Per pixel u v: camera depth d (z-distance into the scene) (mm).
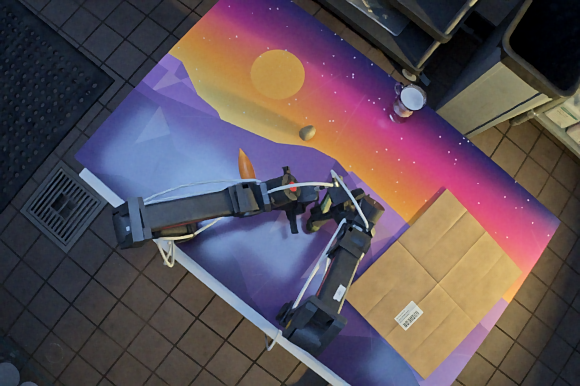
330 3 1987
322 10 2193
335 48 1410
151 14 2140
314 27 1417
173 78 1367
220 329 1956
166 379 1911
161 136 1340
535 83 1437
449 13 1682
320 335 904
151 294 1960
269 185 1026
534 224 1370
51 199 2053
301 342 900
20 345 1889
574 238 2109
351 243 1017
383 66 2169
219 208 968
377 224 1341
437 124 1396
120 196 1308
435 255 1334
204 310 1964
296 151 1357
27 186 1993
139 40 2117
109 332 1925
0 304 1908
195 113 1355
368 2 2019
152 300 1957
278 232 1321
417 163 1374
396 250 1329
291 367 1951
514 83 1529
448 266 1331
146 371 1911
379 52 2179
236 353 1946
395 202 1353
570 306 2064
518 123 2101
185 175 1328
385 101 1395
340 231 1071
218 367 1932
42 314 1916
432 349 1294
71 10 2121
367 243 1035
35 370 1877
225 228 1314
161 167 1327
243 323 1966
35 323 1908
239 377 1932
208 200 960
